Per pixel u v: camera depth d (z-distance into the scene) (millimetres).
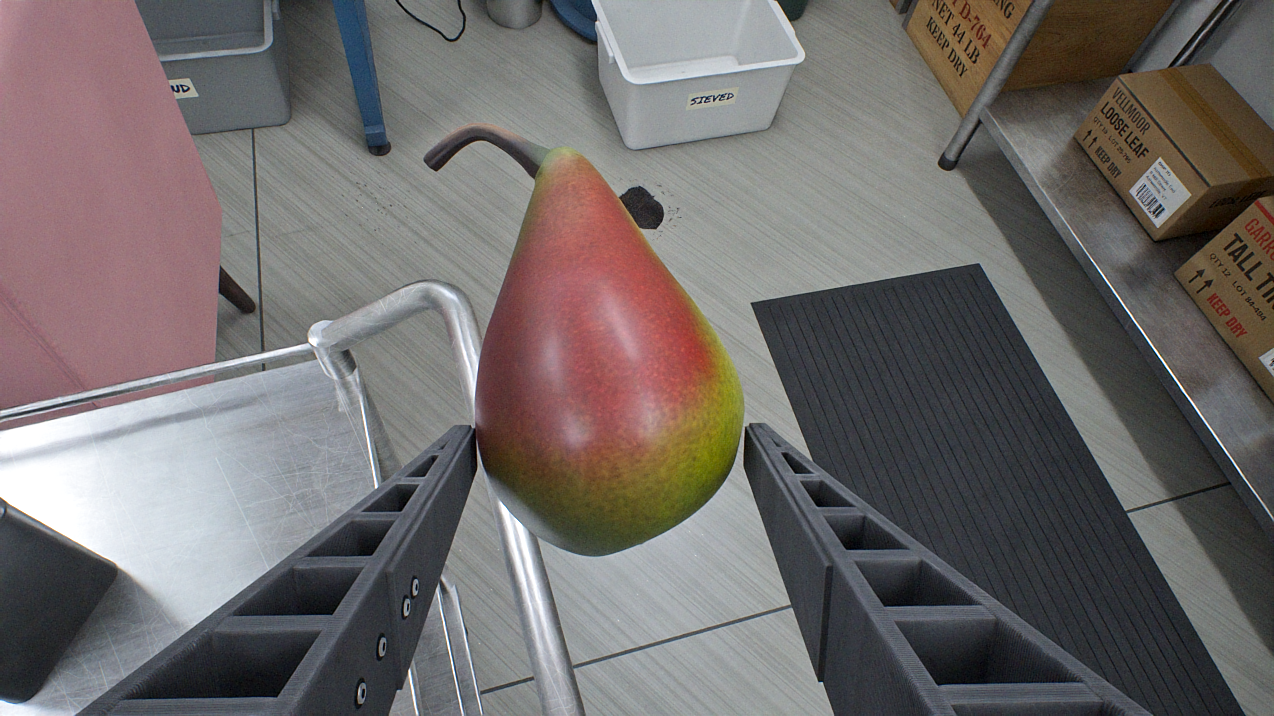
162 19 1841
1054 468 1493
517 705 1204
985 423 1531
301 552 114
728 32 1969
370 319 520
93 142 785
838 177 1848
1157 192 1521
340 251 1615
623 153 1828
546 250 173
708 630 1285
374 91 1654
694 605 1305
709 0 1877
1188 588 1394
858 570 109
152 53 1030
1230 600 1389
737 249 1708
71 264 713
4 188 612
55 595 432
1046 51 1818
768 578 1339
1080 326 1679
